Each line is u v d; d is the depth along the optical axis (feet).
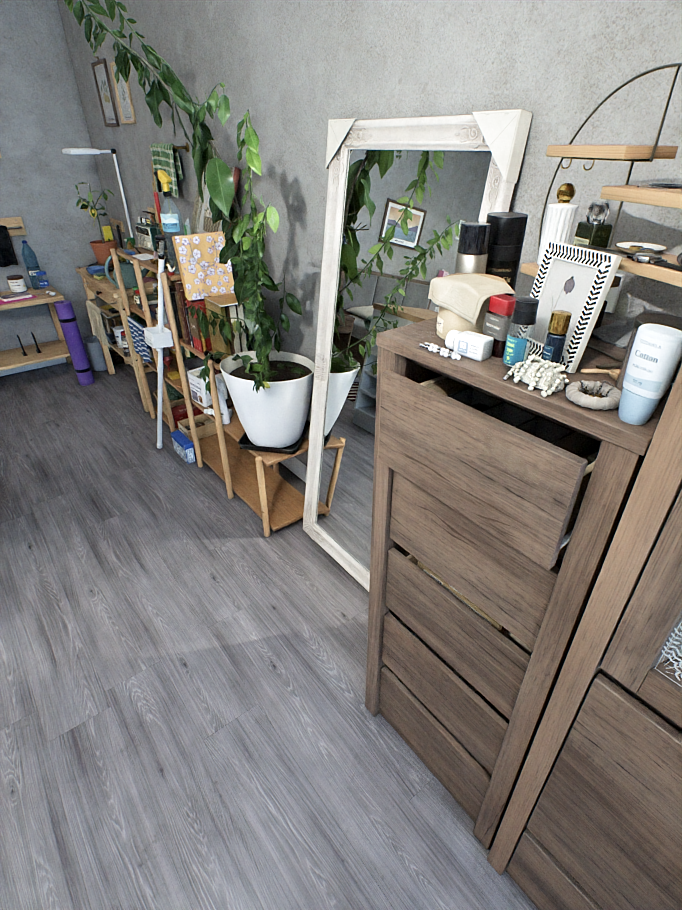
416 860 4.195
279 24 5.495
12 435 10.234
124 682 5.574
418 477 3.064
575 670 2.651
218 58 6.619
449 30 3.994
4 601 6.554
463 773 4.195
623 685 2.616
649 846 2.674
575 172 3.612
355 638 6.062
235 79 6.480
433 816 4.467
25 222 11.788
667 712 2.298
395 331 3.092
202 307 7.212
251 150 4.591
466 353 2.696
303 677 5.623
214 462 9.010
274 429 6.761
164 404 10.286
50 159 11.571
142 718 5.227
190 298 7.074
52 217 12.067
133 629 6.177
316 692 5.470
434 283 2.851
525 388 2.383
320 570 7.019
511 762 3.511
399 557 3.856
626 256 2.342
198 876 4.105
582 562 2.444
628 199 2.265
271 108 6.100
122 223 12.027
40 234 12.066
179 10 6.965
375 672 4.812
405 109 4.577
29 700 5.396
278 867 4.156
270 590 6.708
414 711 4.523
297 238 6.592
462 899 3.979
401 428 3.032
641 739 2.471
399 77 4.511
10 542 7.514
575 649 2.600
